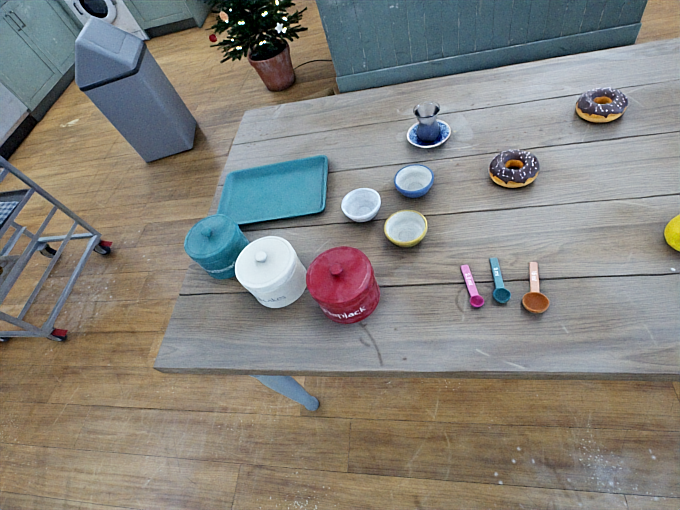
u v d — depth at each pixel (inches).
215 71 129.99
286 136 46.11
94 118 132.50
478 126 39.06
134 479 58.57
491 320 27.52
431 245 32.36
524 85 40.90
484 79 43.10
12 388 74.34
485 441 50.19
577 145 34.57
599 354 24.54
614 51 40.48
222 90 121.19
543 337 25.98
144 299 79.07
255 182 42.52
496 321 27.39
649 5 93.27
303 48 123.89
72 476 61.25
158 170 104.55
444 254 31.56
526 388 52.55
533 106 38.77
